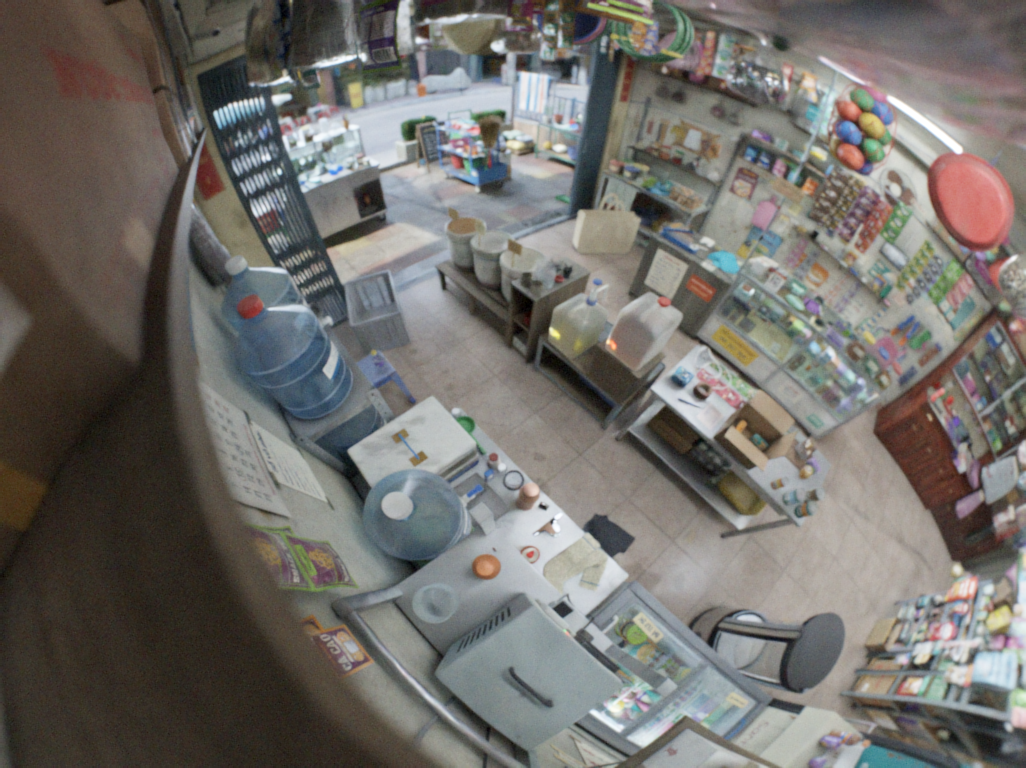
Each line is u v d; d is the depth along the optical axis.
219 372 0.689
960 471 1.315
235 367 0.839
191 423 0.070
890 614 1.351
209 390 0.570
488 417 2.420
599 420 2.370
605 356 1.868
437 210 3.936
